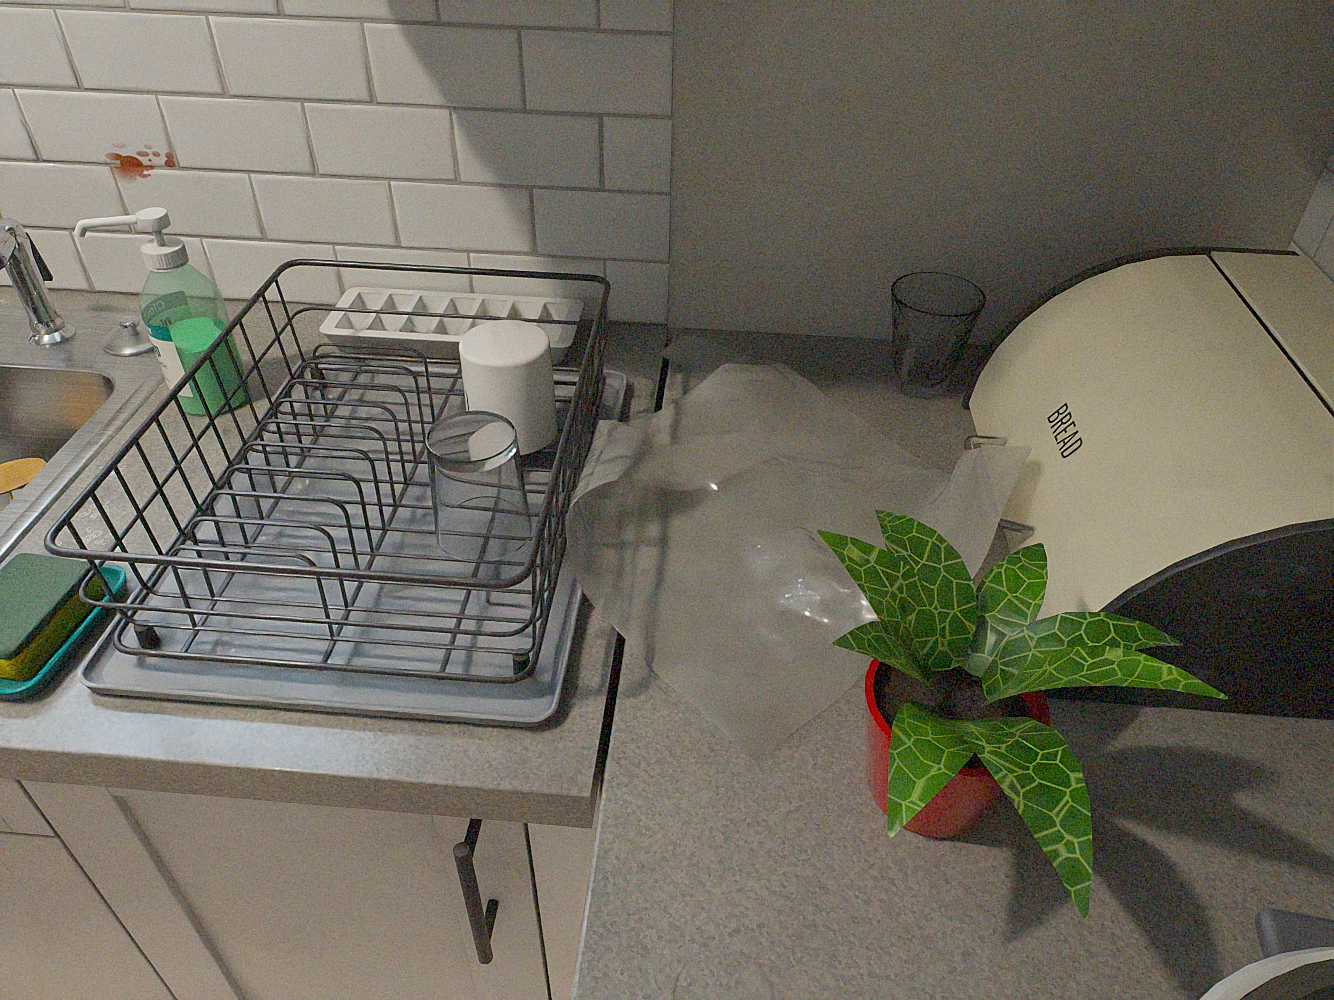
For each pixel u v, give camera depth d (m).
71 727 0.659
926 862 0.595
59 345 1.035
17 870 0.842
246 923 0.889
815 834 0.608
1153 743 0.666
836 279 1.046
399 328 1.018
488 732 0.663
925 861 0.595
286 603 0.715
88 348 1.031
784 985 0.536
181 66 0.952
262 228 1.060
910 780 0.493
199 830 0.787
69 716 0.666
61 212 1.065
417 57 0.928
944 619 0.582
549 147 0.974
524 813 0.646
